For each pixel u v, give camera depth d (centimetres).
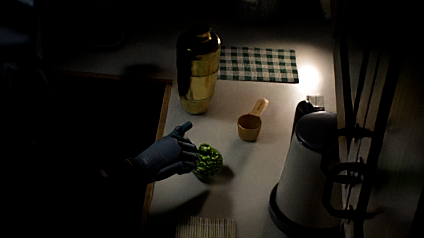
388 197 81.2
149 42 220.4
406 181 73.9
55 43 215.4
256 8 225.8
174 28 226.0
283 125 198.3
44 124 135.5
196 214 175.0
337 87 125.9
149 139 225.2
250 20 228.6
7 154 137.4
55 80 209.4
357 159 100.7
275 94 207.0
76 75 208.2
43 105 134.9
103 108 219.7
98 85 209.5
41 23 219.7
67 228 246.2
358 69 107.7
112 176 164.1
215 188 181.1
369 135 93.7
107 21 225.6
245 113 200.8
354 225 99.6
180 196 178.7
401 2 82.4
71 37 219.0
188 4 235.3
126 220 245.0
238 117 199.5
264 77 211.6
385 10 90.9
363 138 97.6
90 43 217.5
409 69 76.8
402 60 80.3
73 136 223.4
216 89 207.1
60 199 157.5
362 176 96.1
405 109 76.9
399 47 83.6
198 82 191.4
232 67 213.9
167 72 211.1
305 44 224.0
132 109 219.2
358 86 106.8
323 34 228.0
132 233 248.2
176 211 175.3
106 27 223.4
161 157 167.0
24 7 146.9
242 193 180.4
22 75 138.3
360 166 97.3
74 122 220.4
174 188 180.4
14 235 248.8
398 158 78.1
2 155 138.6
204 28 187.5
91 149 225.9
